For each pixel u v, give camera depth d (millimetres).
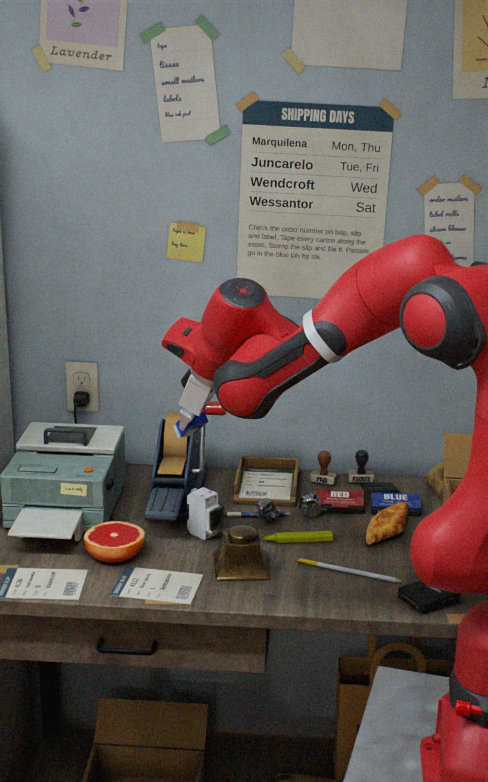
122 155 2379
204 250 2435
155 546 2235
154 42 2296
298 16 2259
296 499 2438
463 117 2304
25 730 2788
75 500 2250
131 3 2275
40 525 2196
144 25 2287
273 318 1784
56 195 2418
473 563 1506
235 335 1795
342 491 2429
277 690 2797
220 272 2449
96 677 2822
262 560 2124
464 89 2284
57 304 2500
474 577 1514
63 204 2423
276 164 2361
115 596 2060
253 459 2552
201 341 1844
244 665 2085
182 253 2439
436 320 1442
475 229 2379
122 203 2413
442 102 2297
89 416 2585
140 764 2627
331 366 2503
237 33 2280
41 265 2472
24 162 2399
